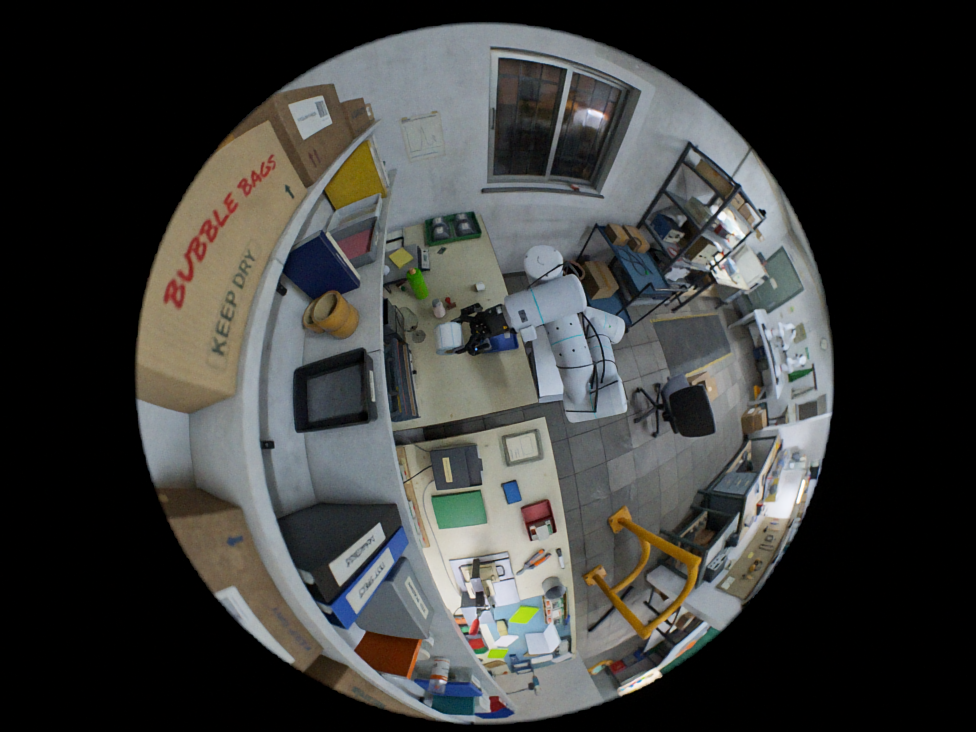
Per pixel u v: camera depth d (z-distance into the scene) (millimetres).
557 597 562
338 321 412
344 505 365
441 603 315
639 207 1145
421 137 595
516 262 1853
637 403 1761
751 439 1396
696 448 1621
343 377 435
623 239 1217
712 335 2002
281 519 219
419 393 907
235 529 53
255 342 122
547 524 707
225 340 90
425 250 1076
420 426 873
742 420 1643
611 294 1816
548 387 1101
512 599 615
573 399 561
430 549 700
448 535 722
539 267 456
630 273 1225
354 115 209
